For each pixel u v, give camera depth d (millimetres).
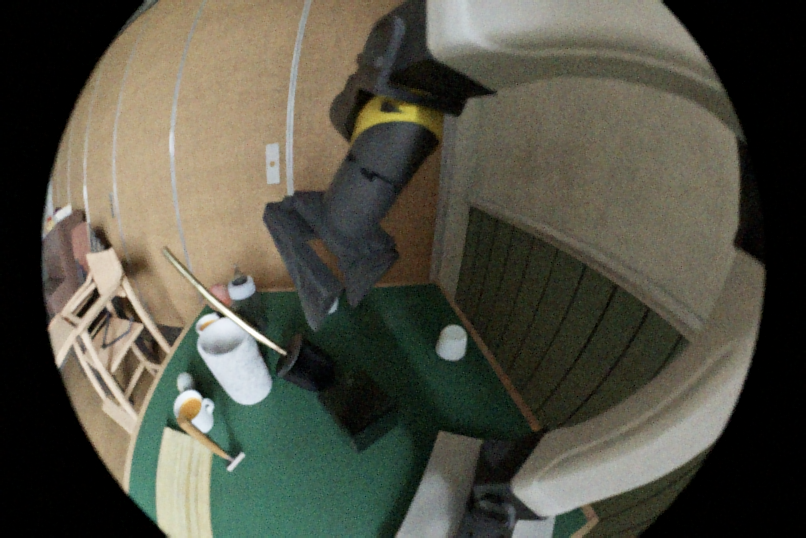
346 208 165
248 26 408
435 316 542
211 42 373
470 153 844
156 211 607
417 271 1073
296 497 146
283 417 261
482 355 422
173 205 638
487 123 740
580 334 409
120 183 434
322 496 158
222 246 792
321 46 565
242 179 713
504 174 695
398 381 361
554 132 447
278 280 926
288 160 737
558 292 491
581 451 64
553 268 510
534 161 546
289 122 676
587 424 83
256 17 396
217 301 239
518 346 642
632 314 274
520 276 647
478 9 52
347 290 261
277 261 891
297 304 542
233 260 832
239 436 203
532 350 575
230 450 174
